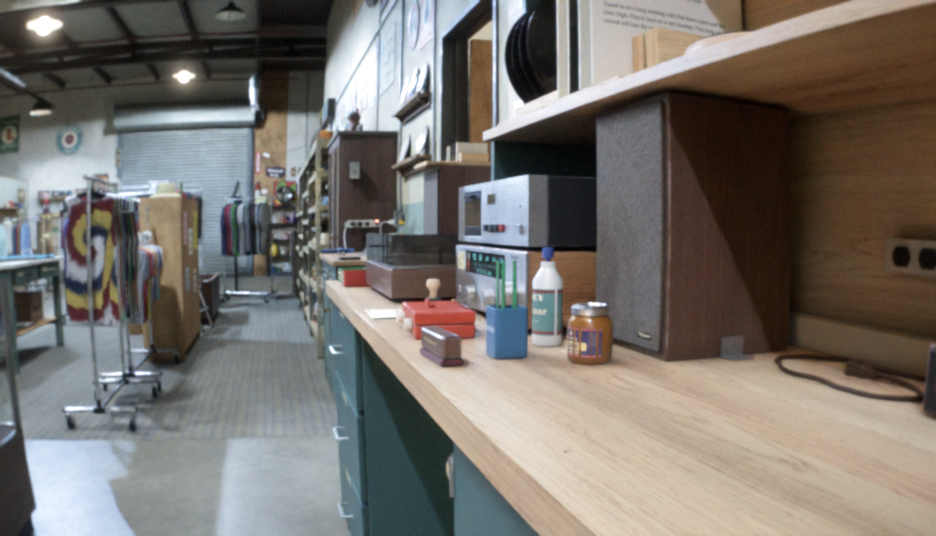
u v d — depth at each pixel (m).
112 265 3.364
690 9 1.097
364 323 1.363
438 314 1.119
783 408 0.667
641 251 0.970
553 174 1.622
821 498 0.425
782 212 0.963
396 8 4.732
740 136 0.928
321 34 11.982
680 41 1.009
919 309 0.814
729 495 0.448
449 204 2.126
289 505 2.592
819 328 0.967
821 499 0.424
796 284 1.078
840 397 0.698
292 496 2.688
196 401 4.126
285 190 14.863
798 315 1.027
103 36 10.157
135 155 13.909
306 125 15.042
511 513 0.615
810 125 1.014
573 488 0.477
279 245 15.126
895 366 0.812
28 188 13.235
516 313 0.953
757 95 0.898
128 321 4.249
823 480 0.458
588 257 1.172
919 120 0.786
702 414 0.660
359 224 4.658
